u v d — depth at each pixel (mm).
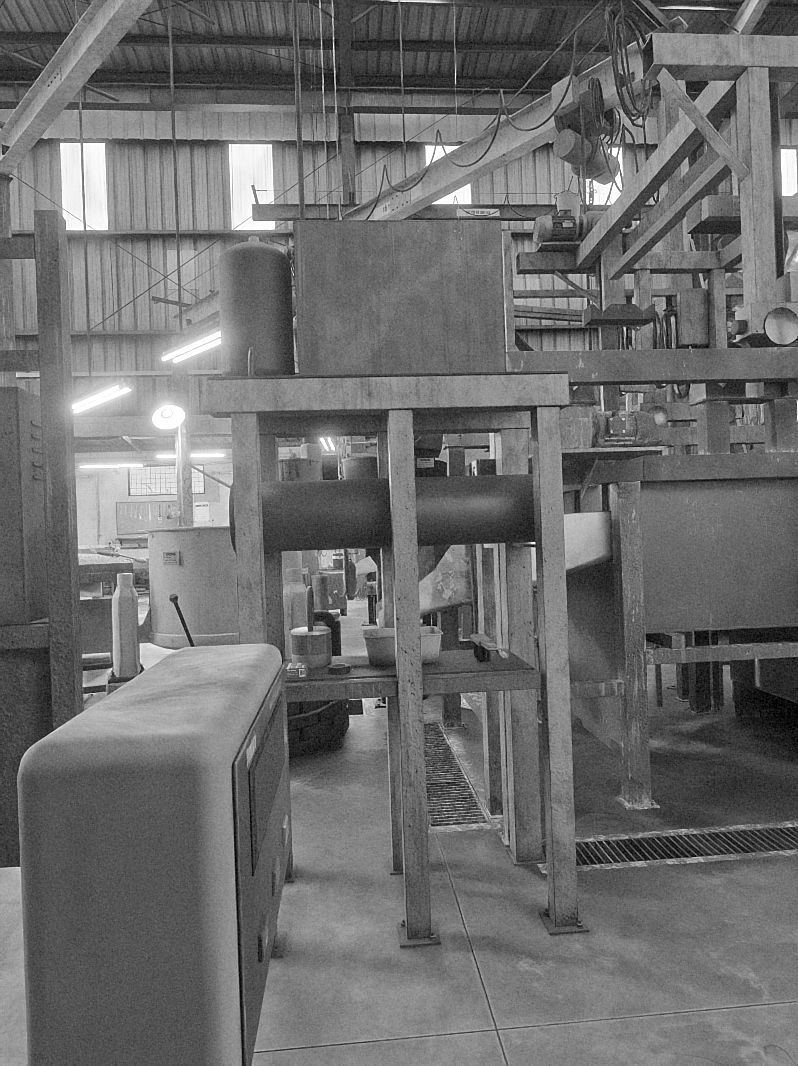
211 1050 261
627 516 2452
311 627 1863
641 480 2452
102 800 257
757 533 2593
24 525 1518
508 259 3980
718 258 3934
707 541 2577
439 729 3534
